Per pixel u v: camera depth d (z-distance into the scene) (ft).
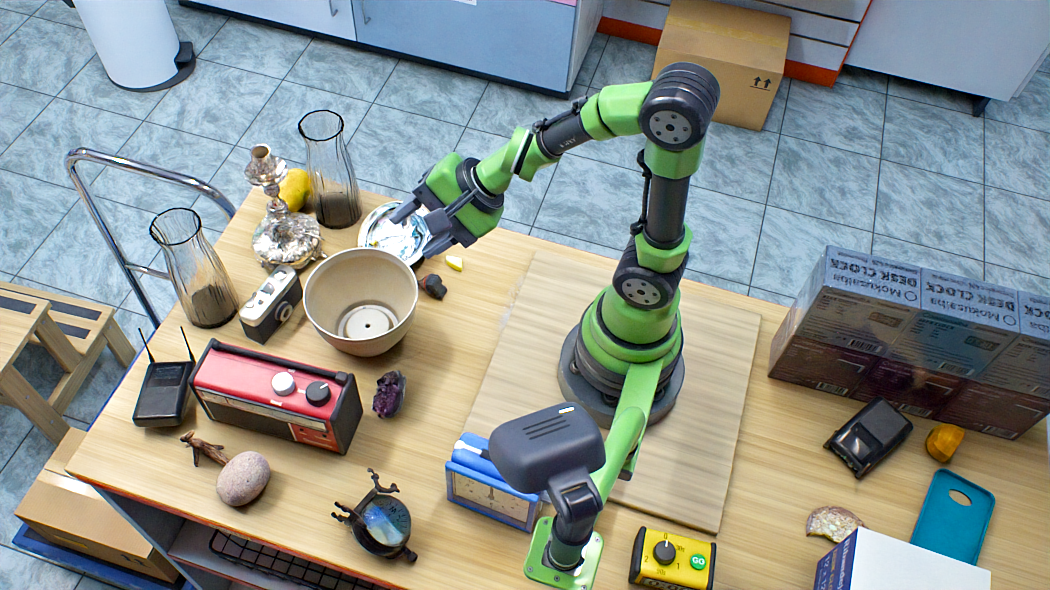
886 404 3.927
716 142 9.236
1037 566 3.663
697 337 4.212
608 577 3.565
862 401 4.082
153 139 8.943
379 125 9.185
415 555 3.529
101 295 7.803
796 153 9.189
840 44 9.372
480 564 3.576
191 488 3.715
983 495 3.828
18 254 8.031
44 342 6.205
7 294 6.078
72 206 8.387
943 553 3.668
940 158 9.234
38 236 8.161
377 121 9.218
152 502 3.683
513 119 9.316
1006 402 3.770
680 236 3.075
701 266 8.259
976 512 3.780
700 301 4.337
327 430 3.606
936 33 8.939
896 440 3.853
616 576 3.569
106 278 7.912
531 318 4.238
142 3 8.588
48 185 8.530
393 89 9.516
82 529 5.436
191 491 3.707
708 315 4.290
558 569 2.479
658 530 3.689
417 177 8.776
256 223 4.569
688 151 2.666
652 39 10.057
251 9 9.644
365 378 4.057
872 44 9.275
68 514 5.488
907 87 9.877
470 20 8.788
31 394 6.165
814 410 4.053
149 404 3.795
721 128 9.363
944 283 3.501
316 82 9.534
